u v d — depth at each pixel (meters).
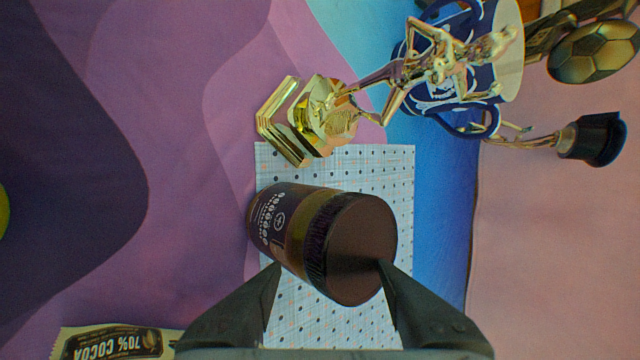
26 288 0.154
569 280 0.466
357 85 0.182
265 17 0.237
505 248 0.544
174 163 0.199
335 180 0.305
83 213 0.168
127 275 0.185
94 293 0.174
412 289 0.122
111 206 0.176
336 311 0.322
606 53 0.313
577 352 0.446
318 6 0.273
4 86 0.143
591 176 0.443
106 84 0.170
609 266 0.425
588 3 0.338
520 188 0.528
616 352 0.411
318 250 0.136
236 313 0.110
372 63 0.334
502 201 0.555
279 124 0.220
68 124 0.160
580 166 0.451
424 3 0.380
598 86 0.447
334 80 0.211
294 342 0.284
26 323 0.155
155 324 0.198
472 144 0.555
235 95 0.225
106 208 0.175
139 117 0.183
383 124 0.172
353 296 0.152
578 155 0.402
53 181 0.158
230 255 0.232
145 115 0.185
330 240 0.137
